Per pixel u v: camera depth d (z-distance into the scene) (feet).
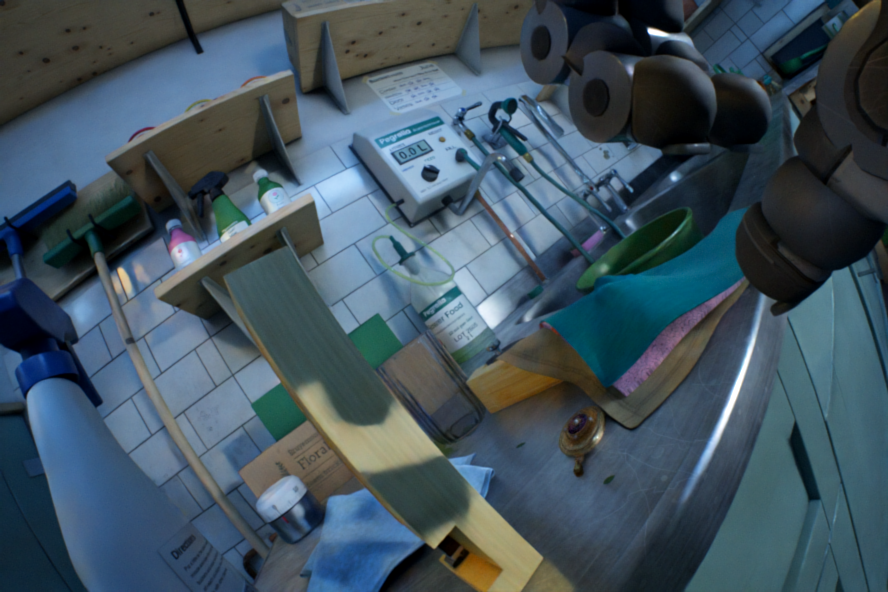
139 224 1.758
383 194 2.566
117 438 1.391
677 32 0.216
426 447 0.321
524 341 0.841
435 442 1.003
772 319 0.427
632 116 0.173
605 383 0.583
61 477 0.253
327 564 0.528
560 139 3.518
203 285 1.507
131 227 1.728
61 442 0.277
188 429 1.616
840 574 0.395
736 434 0.315
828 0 1.924
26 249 1.328
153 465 1.446
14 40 1.101
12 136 1.440
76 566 0.207
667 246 1.268
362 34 2.383
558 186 2.882
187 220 1.988
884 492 0.750
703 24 3.456
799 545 0.377
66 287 1.432
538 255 2.892
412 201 2.312
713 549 0.276
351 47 2.452
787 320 0.491
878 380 1.010
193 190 1.731
